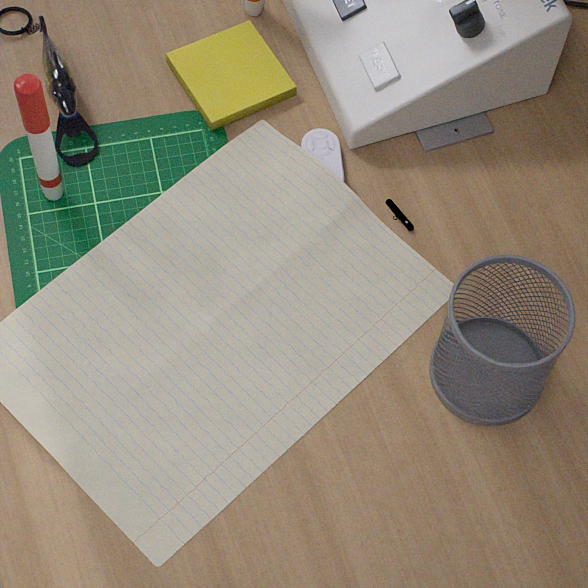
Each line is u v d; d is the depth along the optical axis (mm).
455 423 876
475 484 856
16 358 878
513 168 973
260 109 982
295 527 837
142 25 1017
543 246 943
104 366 878
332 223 937
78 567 818
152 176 951
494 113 995
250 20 1025
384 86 951
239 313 901
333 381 885
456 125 985
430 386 887
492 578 828
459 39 941
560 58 1023
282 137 971
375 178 963
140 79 993
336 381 885
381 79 949
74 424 858
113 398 867
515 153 979
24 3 1021
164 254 921
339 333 902
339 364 891
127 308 899
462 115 983
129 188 945
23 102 826
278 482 850
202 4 1030
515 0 934
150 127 970
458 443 869
